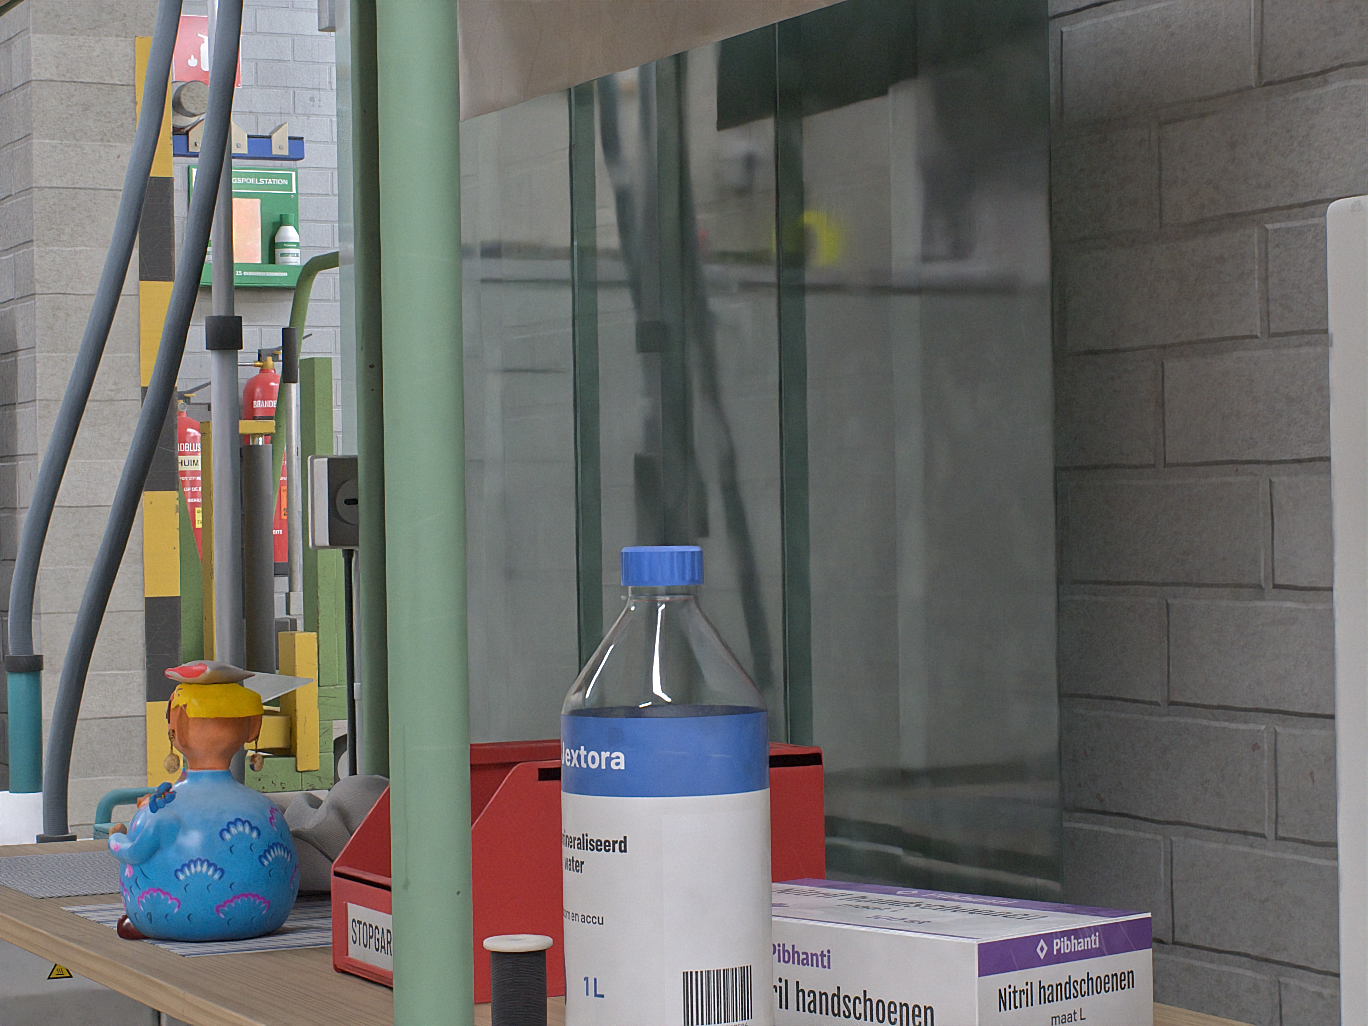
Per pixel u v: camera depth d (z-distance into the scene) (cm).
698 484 260.2
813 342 242.2
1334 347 121.0
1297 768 188.9
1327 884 186.5
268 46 898.7
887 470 232.3
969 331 221.7
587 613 280.4
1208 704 196.9
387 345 117.5
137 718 454.3
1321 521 186.5
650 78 267.3
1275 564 190.5
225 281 287.0
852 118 236.2
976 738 221.7
